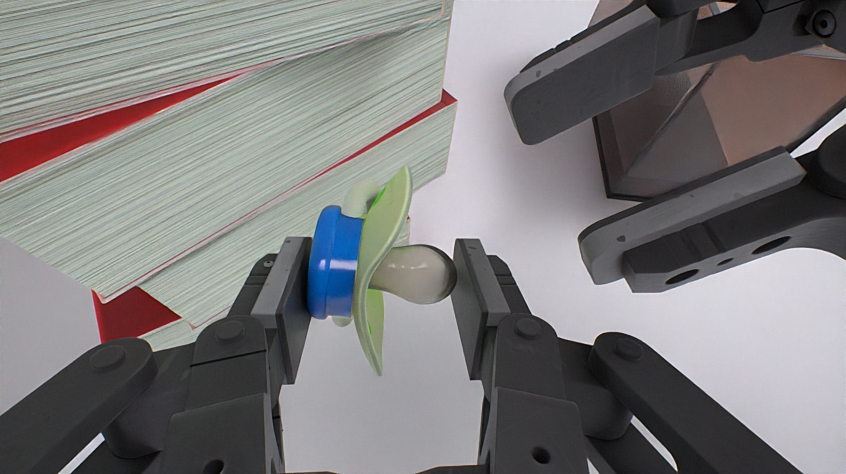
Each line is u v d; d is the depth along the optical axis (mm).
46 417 57
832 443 186
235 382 64
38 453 53
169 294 126
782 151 69
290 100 104
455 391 187
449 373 191
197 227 112
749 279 228
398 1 97
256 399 56
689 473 60
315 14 88
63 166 77
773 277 230
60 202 81
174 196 100
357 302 97
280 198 128
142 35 74
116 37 73
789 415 191
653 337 207
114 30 72
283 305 84
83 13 67
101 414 60
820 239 73
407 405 183
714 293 222
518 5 359
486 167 259
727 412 64
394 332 200
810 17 92
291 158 120
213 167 102
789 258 237
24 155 75
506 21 345
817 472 179
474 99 292
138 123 82
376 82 123
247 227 128
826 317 219
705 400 66
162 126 85
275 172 119
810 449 184
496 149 268
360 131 134
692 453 59
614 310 213
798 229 69
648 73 103
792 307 221
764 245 77
